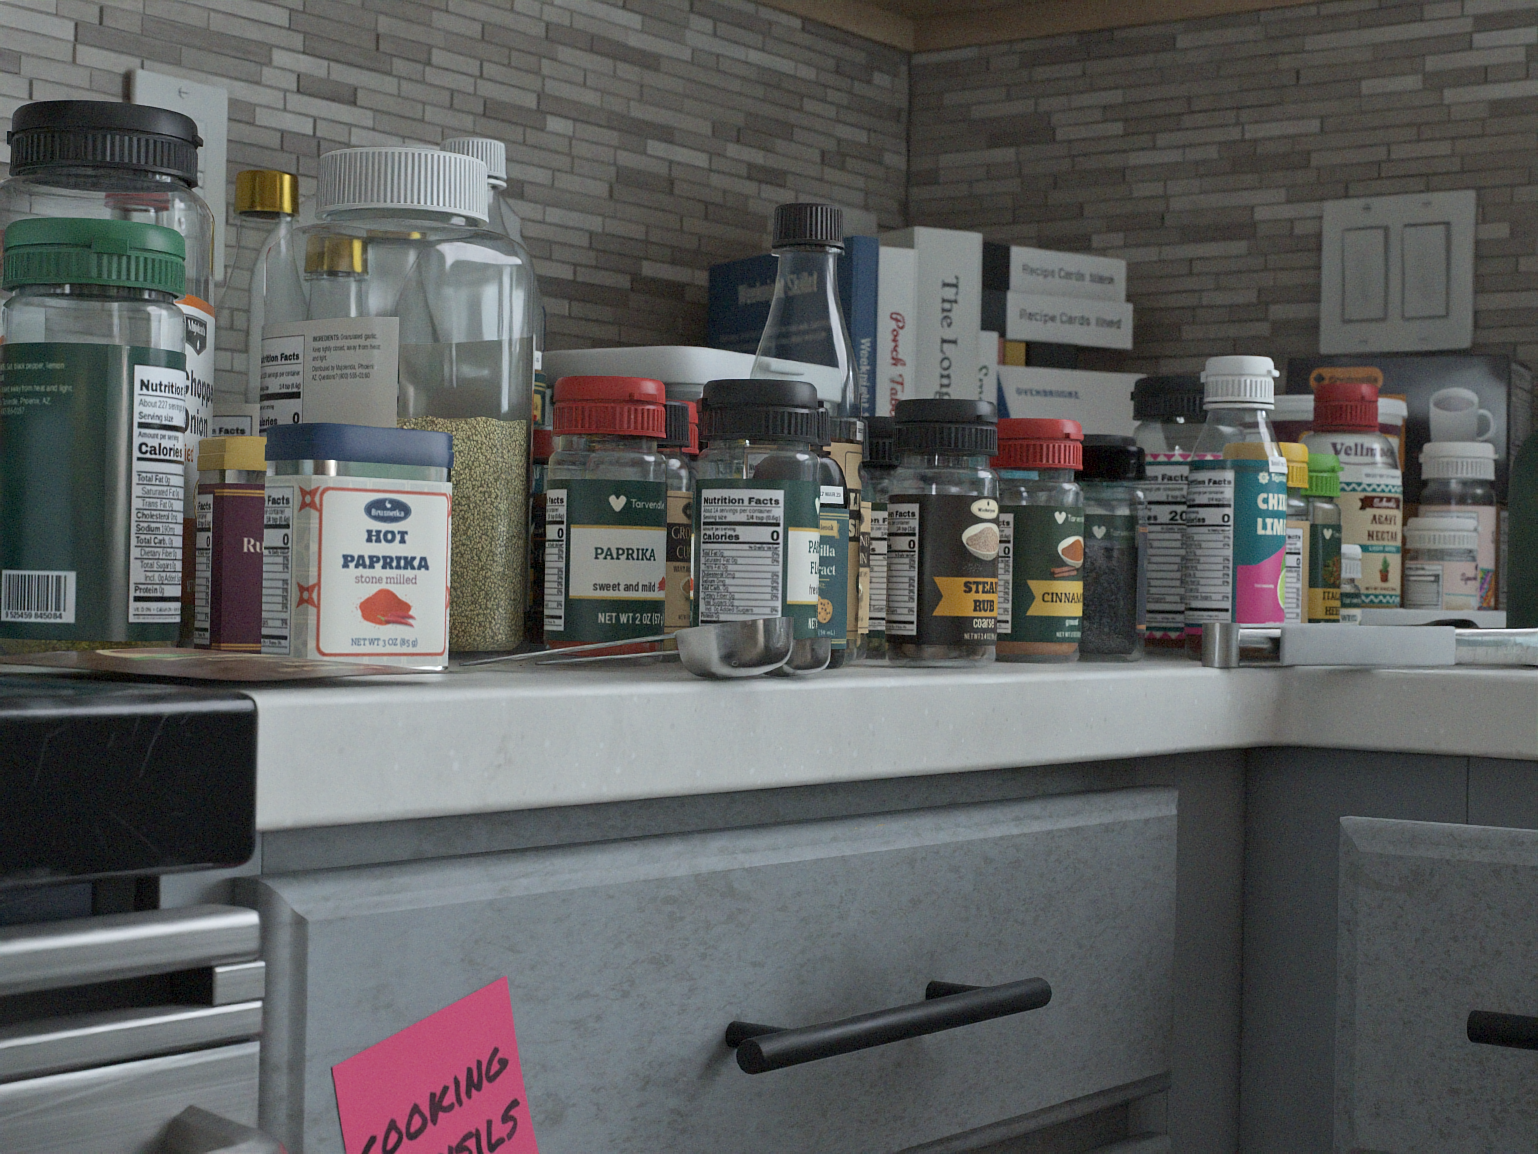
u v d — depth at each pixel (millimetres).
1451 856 986
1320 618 1340
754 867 904
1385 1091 1000
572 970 825
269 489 850
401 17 1638
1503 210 1817
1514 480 1315
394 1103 760
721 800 923
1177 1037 1212
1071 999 1087
